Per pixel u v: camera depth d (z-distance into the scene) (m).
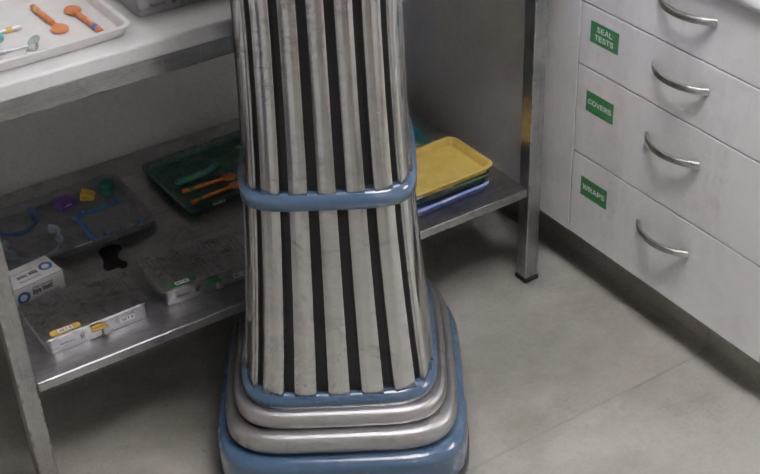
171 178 2.949
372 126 2.099
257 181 2.175
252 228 2.216
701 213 2.549
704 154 2.483
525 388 2.710
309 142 2.132
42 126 2.949
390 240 2.212
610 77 2.647
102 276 2.585
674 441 2.564
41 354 2.445
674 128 2.532
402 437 2.349
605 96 2.682
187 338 2.886
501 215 3.253
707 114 2.438
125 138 3.087
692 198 2.557
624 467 2.510
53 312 2.492
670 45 2.462
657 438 2.573
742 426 2.593
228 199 2.863
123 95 3.028
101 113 3.018
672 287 2.708
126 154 3.109
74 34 2.160
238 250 2.648
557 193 2.952
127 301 2.513
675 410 2.639
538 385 2.716
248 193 2.169
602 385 2.709
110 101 3.017
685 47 2.427
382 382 2.338
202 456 2.573
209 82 3.144
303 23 2.021
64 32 2.160
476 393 2.702
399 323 2.292
